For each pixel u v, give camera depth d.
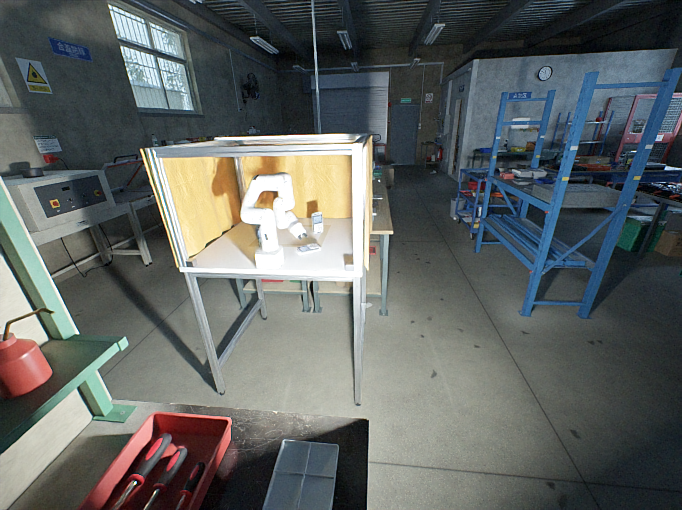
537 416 1.667
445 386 1.873
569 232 4.260
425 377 1.944
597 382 1.866
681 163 6.184
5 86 2.881
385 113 10.621
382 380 1.932
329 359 2.118
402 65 9.946
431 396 1.809
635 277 3.040
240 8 6.096
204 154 1.227
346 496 0.612
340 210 2.139
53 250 3.259
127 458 0.659
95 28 3.701
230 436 0.721
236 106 7.467
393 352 2.162
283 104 10.902
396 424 1.649
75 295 3.054
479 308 2.629
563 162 2.022
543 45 9.365
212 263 1.511
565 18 7.301
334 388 1.886
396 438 1.577
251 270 1.438
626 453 1.472
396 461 1.470
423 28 6.859
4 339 0.523
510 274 3.179
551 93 2.955
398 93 10.351
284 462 0.674
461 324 2.432
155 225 4.772
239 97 7.622
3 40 2.792
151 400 1.845
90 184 2.839
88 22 3.610
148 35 4.724
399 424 1.649
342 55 10.066
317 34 8.057
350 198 2.109
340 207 2.130
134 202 3.408
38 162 3.099
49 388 0.556
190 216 1.587
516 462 1.449
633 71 6.539
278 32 6.804
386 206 2.865
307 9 6.307
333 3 6.047
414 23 7.410
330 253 1.581
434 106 10.396
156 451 0.677
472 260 3.520
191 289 1.547
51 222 2.515
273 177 1.449
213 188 1.833
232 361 2.129
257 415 0.789
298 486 0.629
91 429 0.767
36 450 0.664
